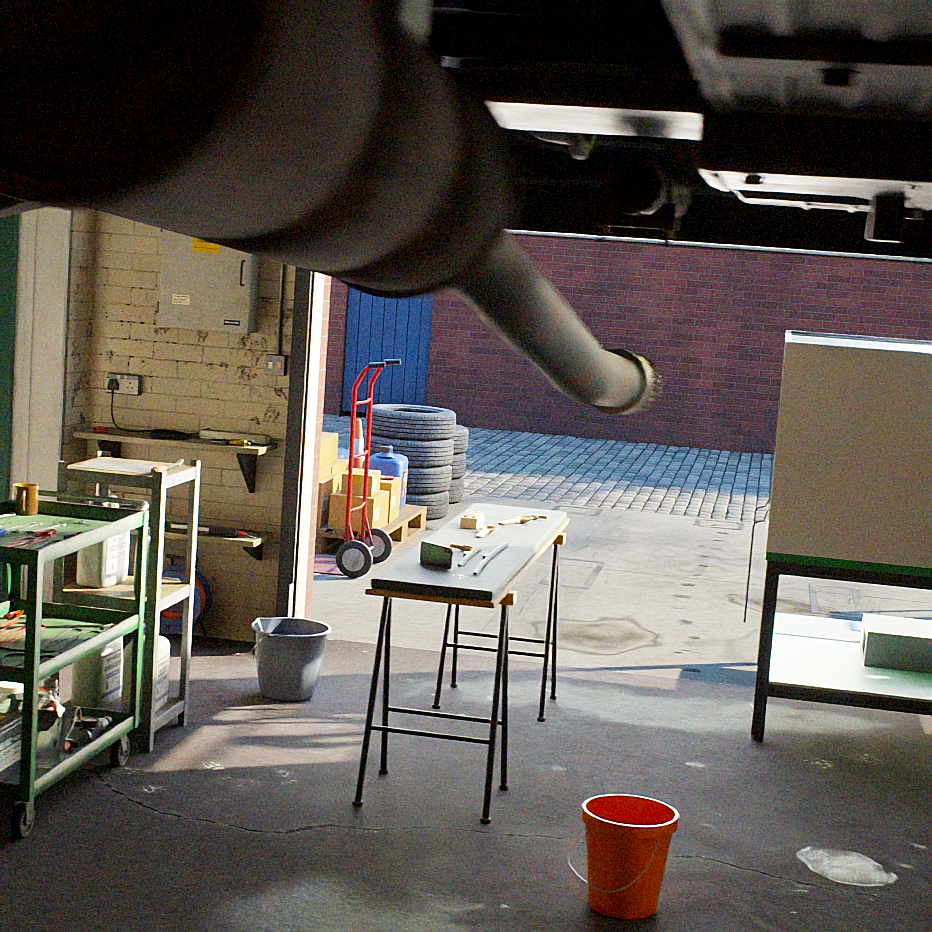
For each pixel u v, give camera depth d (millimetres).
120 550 5714
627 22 1489
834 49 838
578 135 1795
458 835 4975
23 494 5252
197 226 465
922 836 5262
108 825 4849
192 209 437
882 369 5956
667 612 8419
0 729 4705
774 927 4442
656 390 1532
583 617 8159
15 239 6829
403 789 5364
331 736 5886
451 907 4423
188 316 6935
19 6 333
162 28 394
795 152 1269
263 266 6982
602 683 6901
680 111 1293
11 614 5348
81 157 398
